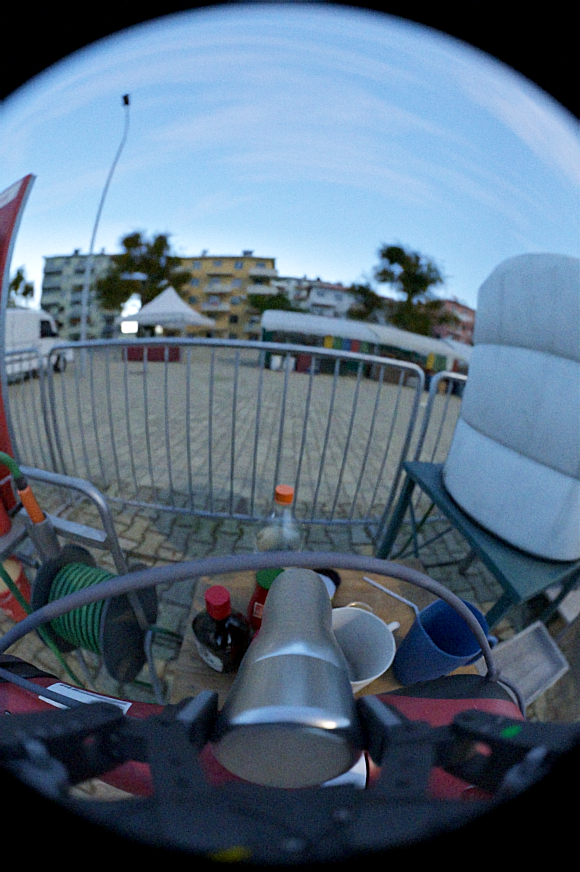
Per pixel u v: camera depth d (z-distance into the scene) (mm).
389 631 313
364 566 107
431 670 270
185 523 1539
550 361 352
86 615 377
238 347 1139
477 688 98
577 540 319
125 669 368
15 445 569
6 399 514
